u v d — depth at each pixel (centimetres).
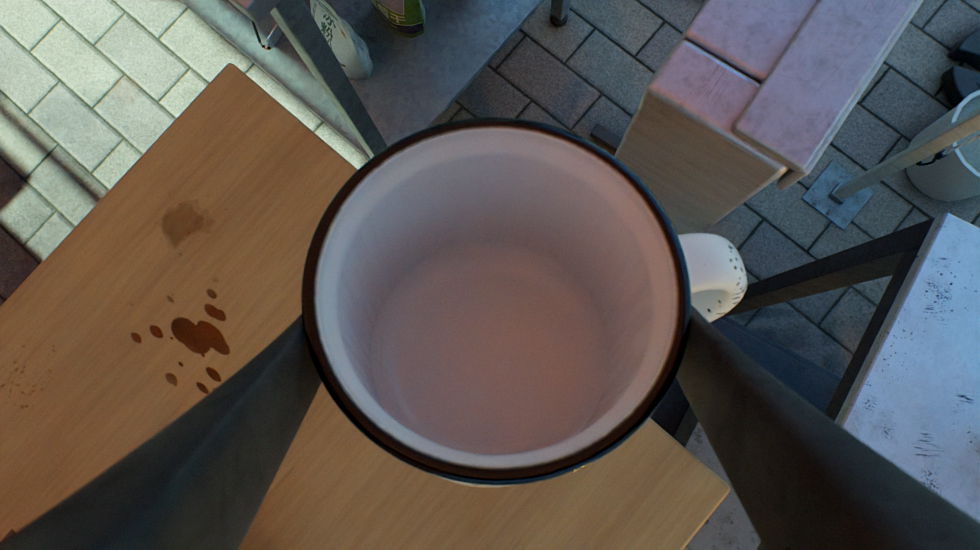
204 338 54.4
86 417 54.0
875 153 143.8
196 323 54.7
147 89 155.9
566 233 20.4
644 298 17.1
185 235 55.8
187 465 9.8
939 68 145.8
